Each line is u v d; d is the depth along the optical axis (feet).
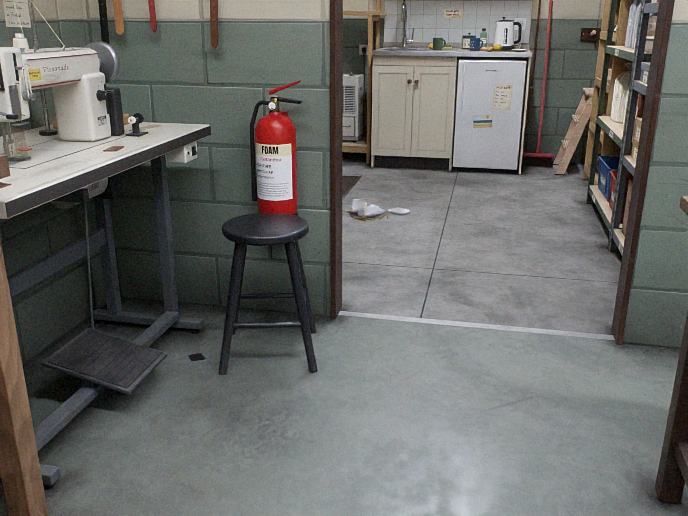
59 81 6.164
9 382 4.811
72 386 7.261
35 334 7.872
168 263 8.204
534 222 13.115
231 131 8.398
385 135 17.485
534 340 8.323
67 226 8.324
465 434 6.444
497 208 14.069
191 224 8.932
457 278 10.293
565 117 18.094
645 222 7.720
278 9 7.802
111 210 9.113
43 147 6.437
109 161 5.843
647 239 7.776
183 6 8.022
